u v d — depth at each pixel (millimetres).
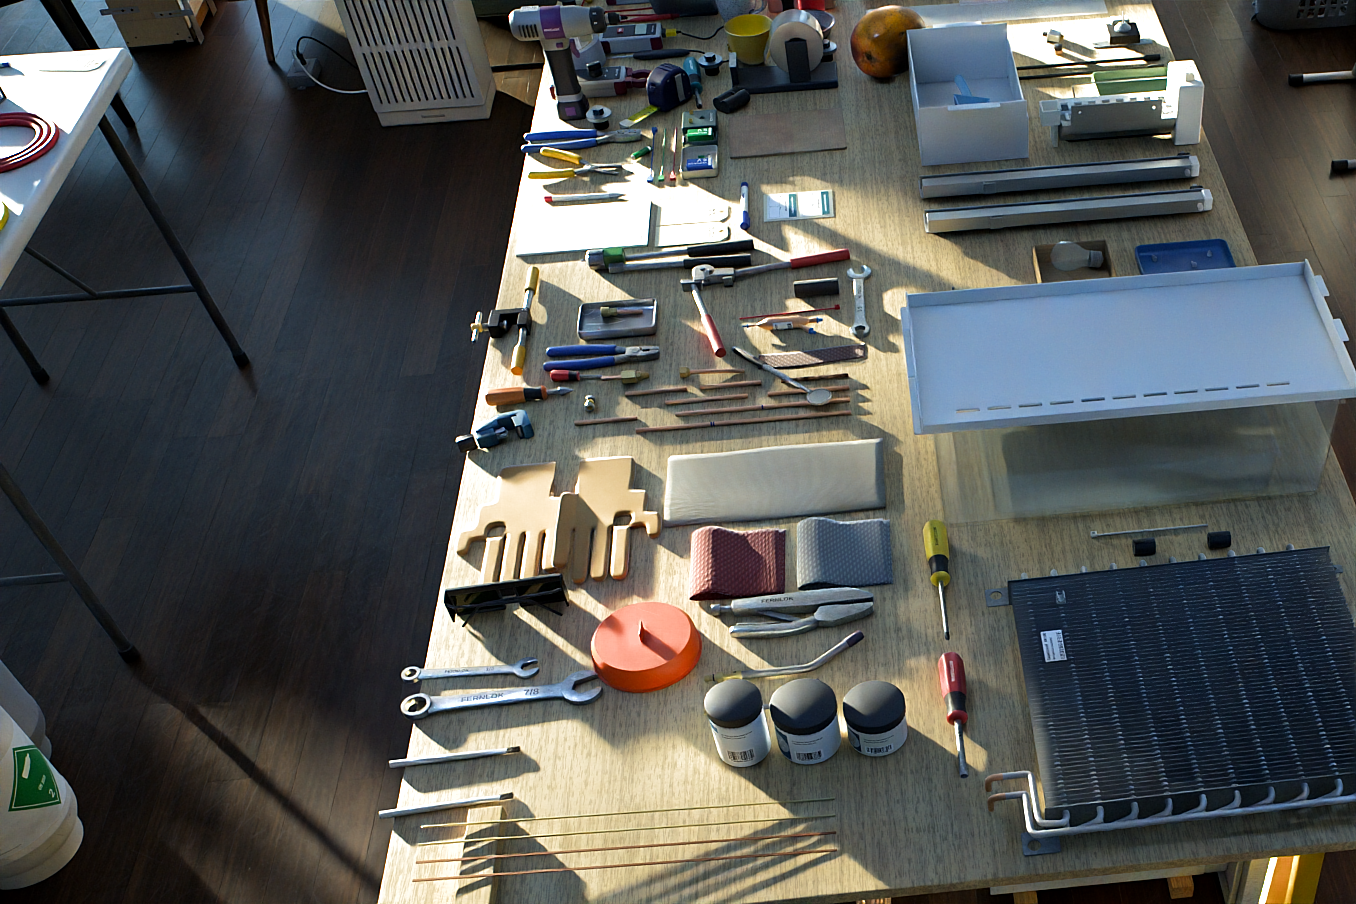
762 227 2421
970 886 1575
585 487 1989
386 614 2976
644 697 1748
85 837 2624
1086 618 1761
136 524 3174
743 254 2340
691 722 1721
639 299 2262
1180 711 1660
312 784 2692
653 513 1948
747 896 1560
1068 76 2739
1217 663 1702
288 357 3561
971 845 1597
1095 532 1912
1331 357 1876
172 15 4577
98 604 2800
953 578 1869
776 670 1757
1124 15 2823
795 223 2426
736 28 2791
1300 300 1956
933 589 1857
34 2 4907
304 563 3081
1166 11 4677
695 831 1617
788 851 1597
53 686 2866
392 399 3442
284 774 2709
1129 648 1724
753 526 1942
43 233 3955
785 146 2584
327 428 3376
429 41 4114
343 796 2672
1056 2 2943
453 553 1920
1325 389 1834
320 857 2584
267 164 4170
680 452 2045
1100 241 2311
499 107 4360
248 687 2853
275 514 3184
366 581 3041
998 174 2449
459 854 1604
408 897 1568
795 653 1790
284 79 4507
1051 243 2370
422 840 1617
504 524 1945
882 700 1658
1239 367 1866
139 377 3521
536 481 2000
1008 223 2375
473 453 2054
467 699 1742
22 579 2738
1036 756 1676
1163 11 4678
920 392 1847
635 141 2616
